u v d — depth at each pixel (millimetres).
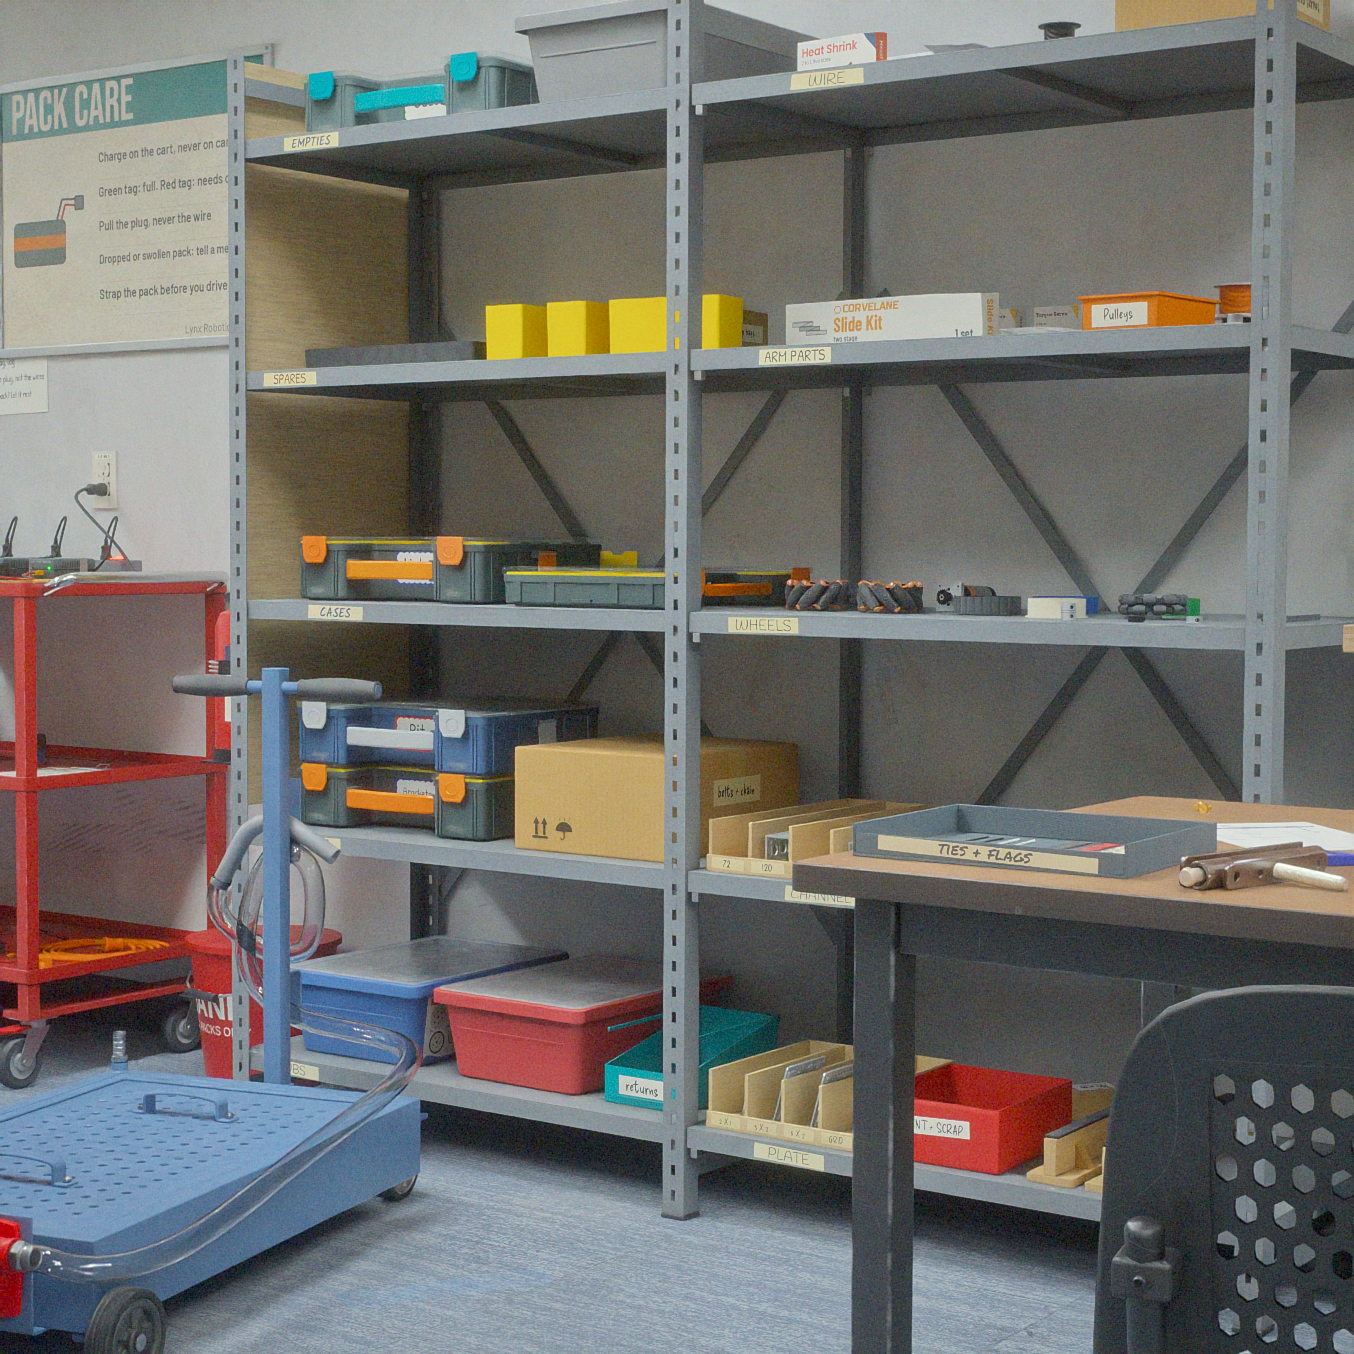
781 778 3985
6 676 5290
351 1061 4132
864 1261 2096
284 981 3782
